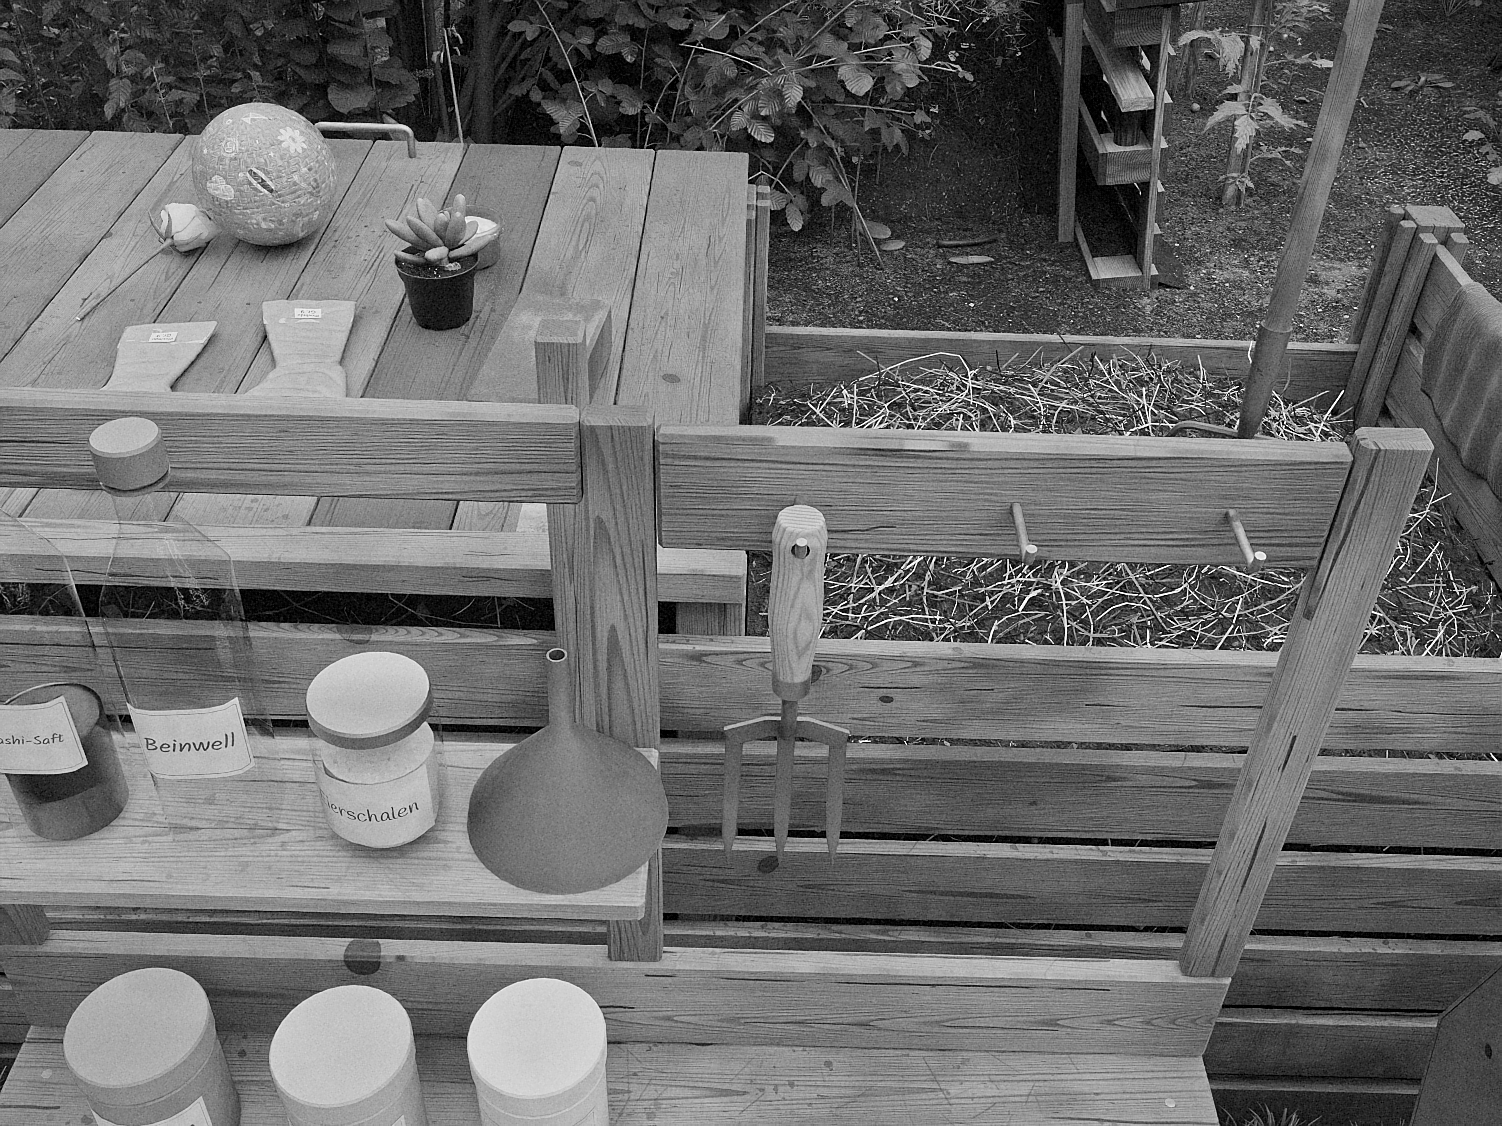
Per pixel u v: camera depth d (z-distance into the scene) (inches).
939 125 173.46
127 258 74.66
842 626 71.41
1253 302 155.63
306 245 76.40
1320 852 64.50
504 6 155.27
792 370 94.08
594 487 31.52
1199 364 89.08
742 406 93.14
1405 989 69.50
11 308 70.21
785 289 154.91
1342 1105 75.62
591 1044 38.62
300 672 57.46
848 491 31.60
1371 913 66.01
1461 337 81.34
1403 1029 71.45
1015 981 42.23
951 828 62.76
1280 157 174.43
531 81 157.79
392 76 153.35
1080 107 158.19
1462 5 233.90
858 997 42.77
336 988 39.75
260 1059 43.56
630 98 154.49
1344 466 31.08
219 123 71.88
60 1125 41.71
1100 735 59.19
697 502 31.83
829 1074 43.74
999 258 162.16
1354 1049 72.55
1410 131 195.88
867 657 56.69
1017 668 56.97
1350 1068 73.60
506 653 56.74
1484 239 169.88
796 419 86.08
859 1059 44.17
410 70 170.45
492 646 56.52
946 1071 43.94
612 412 30.71
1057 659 56.66
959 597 71.53
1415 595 73.58
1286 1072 73.87
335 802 32.03
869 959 42.33
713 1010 43.23
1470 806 61.62
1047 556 32.67
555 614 53.66
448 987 42.66
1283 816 37.80
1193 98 203.22
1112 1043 44.08
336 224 78.43
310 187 72.78
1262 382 74.14
